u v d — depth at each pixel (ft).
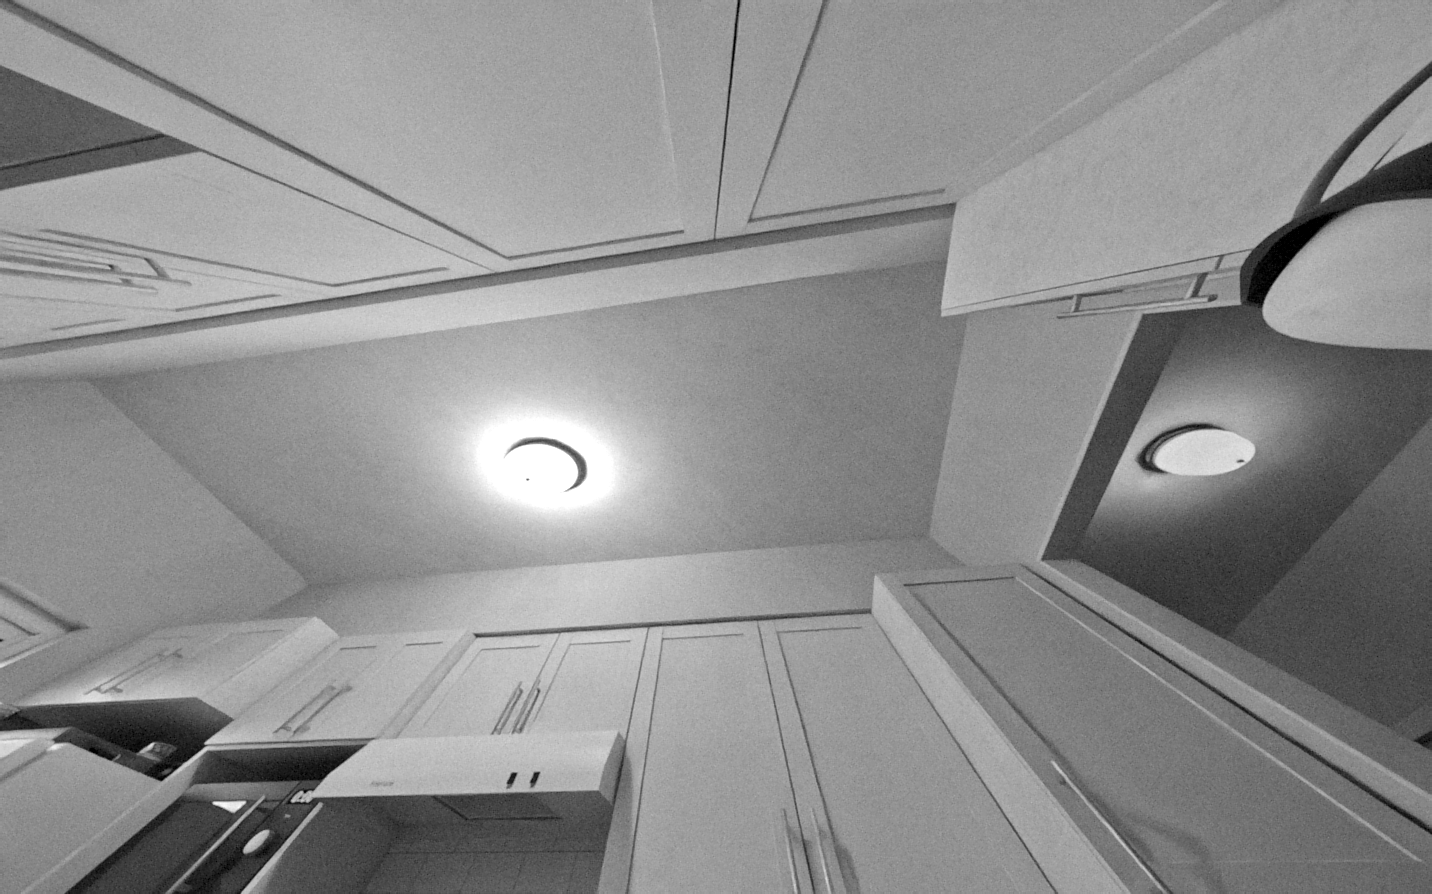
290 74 0.782
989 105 1.213
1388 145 0.812
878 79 1.023
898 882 2.025
